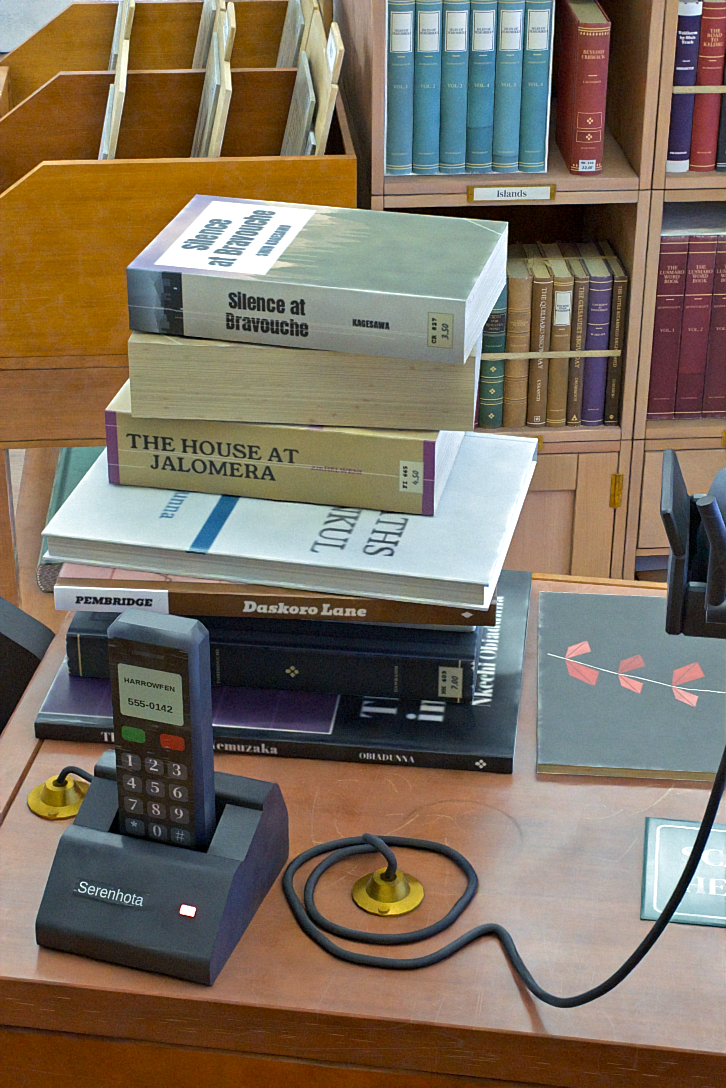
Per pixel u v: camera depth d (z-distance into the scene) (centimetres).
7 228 252.1
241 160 250.4
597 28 250.5
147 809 104.4
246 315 116.5
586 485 279.3
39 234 252.8
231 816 105.5
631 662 127.6
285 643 122.7
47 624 290.5
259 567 116.2
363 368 117.0
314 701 122.5
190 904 102.4
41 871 110.0
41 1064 105.5
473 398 117.3
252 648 122.3
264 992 101.6
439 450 119.4
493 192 258.1
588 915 107.0
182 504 121.1
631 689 124.9
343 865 110.6
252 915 106.5
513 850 111.8
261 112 287.6
